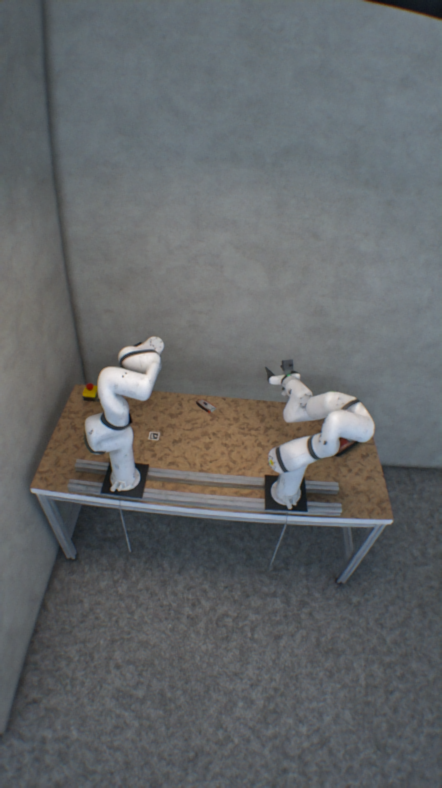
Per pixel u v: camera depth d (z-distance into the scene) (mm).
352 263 1891
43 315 1832
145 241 1910
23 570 1769
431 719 1574
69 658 1782
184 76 1405
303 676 1786
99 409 2094
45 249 1752
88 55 1350
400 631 1951
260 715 1639
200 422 2068
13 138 1299
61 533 1979
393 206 1683
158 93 1456
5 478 1593
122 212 1818
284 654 1873
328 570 2238
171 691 1710
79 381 2420
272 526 2452
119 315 2200
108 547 2280
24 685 1644
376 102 1398
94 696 1655
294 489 1633
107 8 1219
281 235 1838
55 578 2102
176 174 1687
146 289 2084
